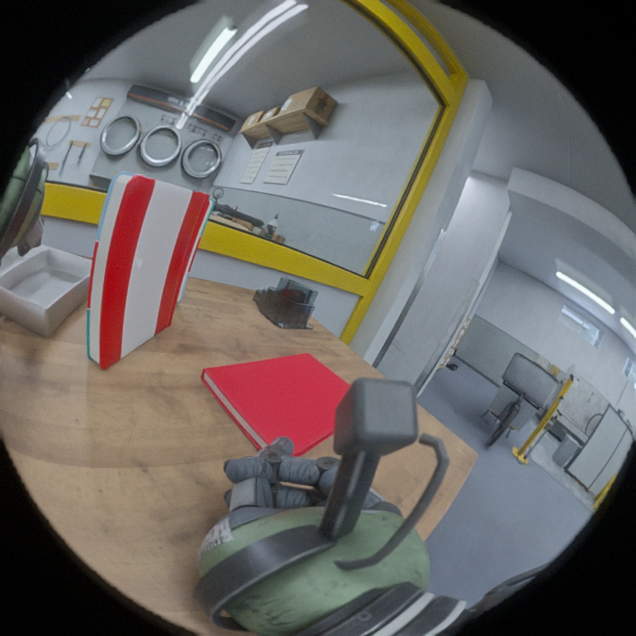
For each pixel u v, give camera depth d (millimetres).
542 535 794
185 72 1811
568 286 3443
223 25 886
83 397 159
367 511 84
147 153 2795
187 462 174
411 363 2366
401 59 1057
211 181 3762
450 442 386
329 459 137
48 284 237
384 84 1326
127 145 2394
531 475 1709
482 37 375
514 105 811
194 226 298
